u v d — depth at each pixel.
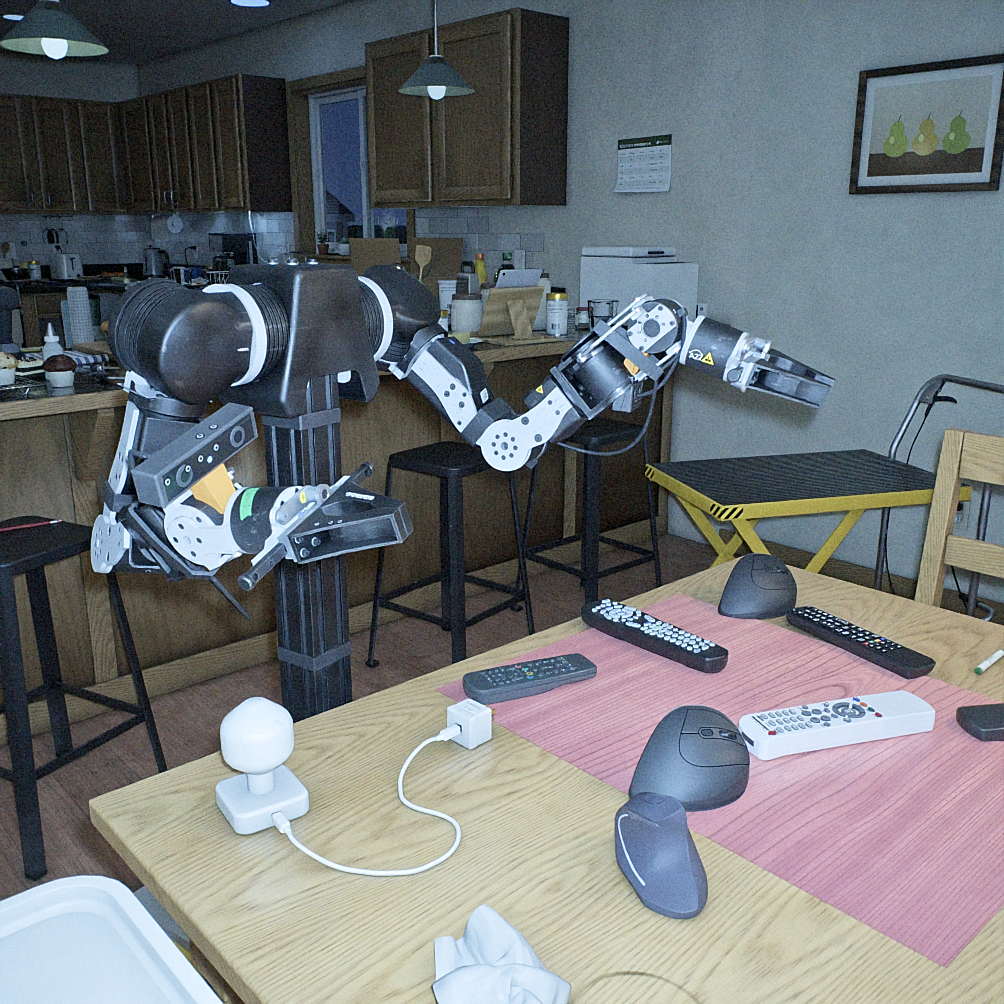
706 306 3.777
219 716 2.646
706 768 0.899
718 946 0.727
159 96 6.340
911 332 3.276
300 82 5.660
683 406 4.042
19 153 6.531
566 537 3.463
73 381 2.329
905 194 3.208
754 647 1.244
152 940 0.691
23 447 2.395
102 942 0.715
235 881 0.800
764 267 3.644
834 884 0.795
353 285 1.059
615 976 0.698
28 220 6.940
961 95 3.019
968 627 1.307
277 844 0.848
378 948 0.726
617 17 3.935
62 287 6.574
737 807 0.901
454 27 4.180
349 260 5.620
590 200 4.214
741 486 2.504
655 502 4.144
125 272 6.590
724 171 3.697
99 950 0.707
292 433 1.081
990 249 3.043
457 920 0.755
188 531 0.807
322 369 1.040
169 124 6.307
